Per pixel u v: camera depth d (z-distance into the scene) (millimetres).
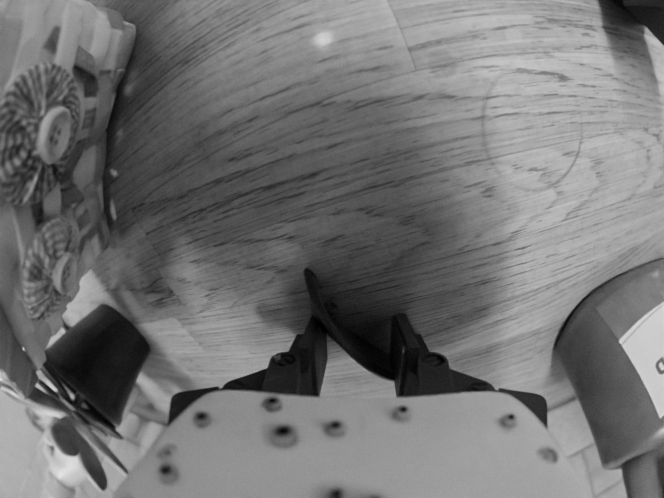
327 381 182
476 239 109
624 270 105
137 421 417
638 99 53
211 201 113
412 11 65
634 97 53
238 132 95
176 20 68
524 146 84
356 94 84
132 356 169
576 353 111
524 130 81
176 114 92
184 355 193
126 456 319
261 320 151
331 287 131
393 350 123
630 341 72
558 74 64
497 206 100
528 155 86
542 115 76
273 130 94
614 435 53
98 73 56
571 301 122
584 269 109
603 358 85
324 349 128
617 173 78
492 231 106
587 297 117
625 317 83
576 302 122
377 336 148
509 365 159
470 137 87
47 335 64
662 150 59
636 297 84
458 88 78
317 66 80
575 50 55
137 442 359
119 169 107
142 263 140
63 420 80
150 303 161
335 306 122
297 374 83
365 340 150
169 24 69
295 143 96
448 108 83
